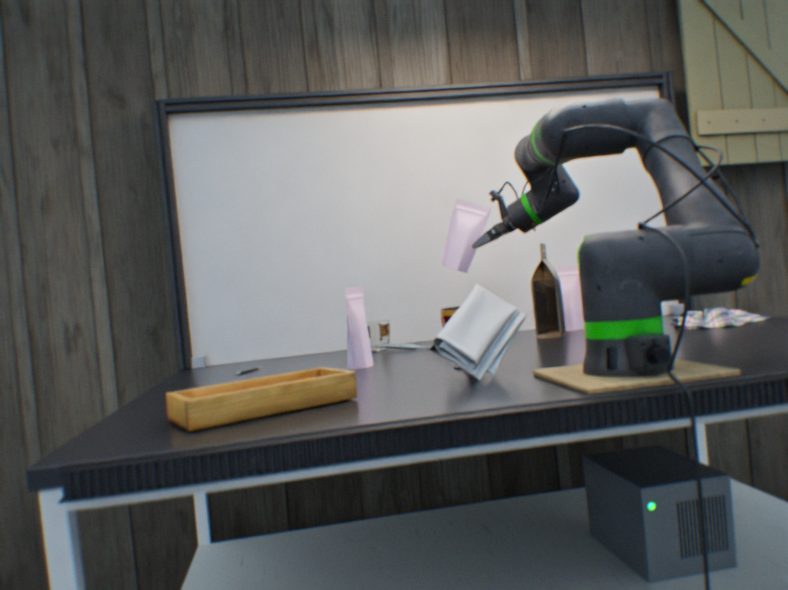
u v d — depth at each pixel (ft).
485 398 3.828
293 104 7.485
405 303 7.784
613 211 8.166
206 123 7.473
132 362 7.560
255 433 3.497
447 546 6.569
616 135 4.846
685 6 8.195
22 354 7.367
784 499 8.750
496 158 7.958
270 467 3.269
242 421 3.876
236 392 3.833
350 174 7.702
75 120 7.491
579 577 5.651
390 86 7.998
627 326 3.931
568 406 3.488
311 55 7.862
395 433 3.368
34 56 7.429
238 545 7.153
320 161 7.653
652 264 3.922
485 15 8.202
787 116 8.437
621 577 5.573
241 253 7.516
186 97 7.671
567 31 8.357
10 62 7.390
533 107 8.028
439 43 8.114
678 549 5.451
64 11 7.480
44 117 7.442
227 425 3.802
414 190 7.810
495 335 4.708
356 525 7.388
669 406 3.573
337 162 7.681
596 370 4.016
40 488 3.205
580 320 7.415
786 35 8.511
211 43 7.717
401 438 3.362
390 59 8.000
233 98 7.390
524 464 8.229
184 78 7.669
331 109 7.676
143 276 7.585
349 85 7.948
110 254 7.535
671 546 5.443
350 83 7.950
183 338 7.321
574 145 4.873
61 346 7.450
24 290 7.383
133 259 7.570
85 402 7.483
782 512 6.559
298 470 3.283
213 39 7.721
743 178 8.696
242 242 7.519
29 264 7.407
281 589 5.982
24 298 7.375
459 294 7.879
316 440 3.300
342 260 7.680
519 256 7.990
